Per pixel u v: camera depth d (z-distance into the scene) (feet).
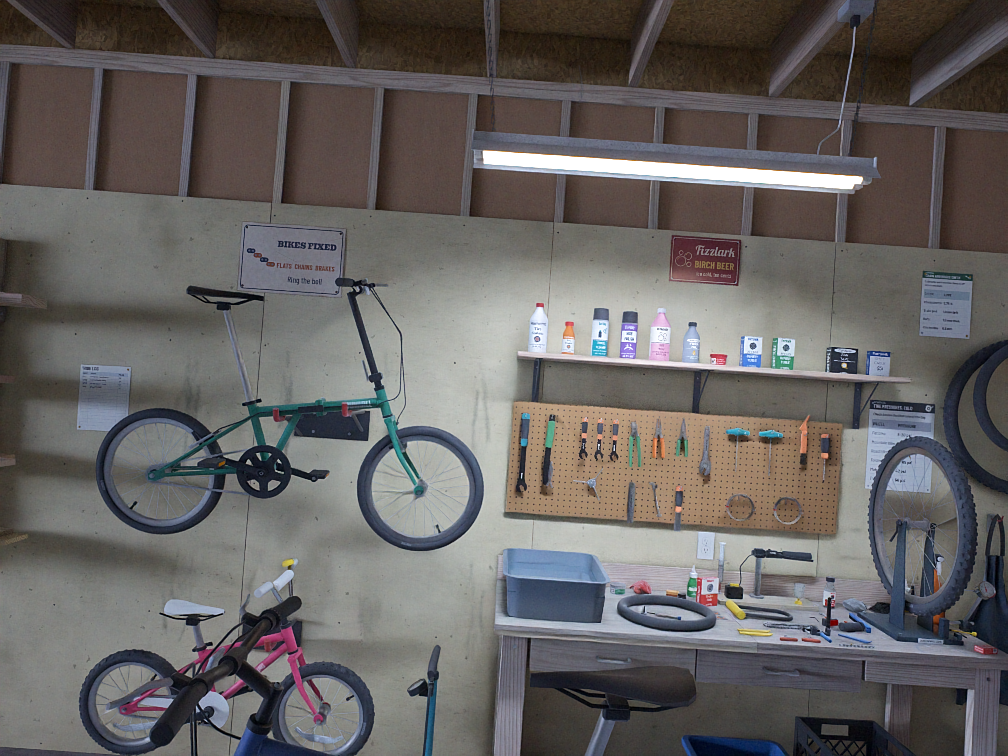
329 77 10.386
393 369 10.293
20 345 10.291
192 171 10.411
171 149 10.418
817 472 10.189
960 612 10.231
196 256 10.325
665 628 8.365
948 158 10.436
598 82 10.591
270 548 10.233
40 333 10.296
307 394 10.283
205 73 10.384
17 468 10.252
